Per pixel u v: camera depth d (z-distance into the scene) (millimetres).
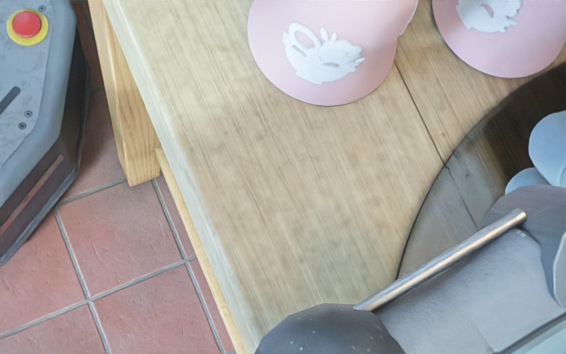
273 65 260
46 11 809
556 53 283
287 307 247
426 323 89
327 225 257
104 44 579
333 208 259
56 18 809
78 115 931
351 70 247
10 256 907
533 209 98
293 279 250
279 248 252
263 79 267
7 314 960
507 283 91
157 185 1041
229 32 270
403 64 279
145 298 997
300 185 259
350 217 259
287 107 266
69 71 810
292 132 264
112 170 1035
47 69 792
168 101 259
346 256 255
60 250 993
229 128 260
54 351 958
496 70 280
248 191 255
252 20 266
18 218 850
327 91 260
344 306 94
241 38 270
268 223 253
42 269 983
